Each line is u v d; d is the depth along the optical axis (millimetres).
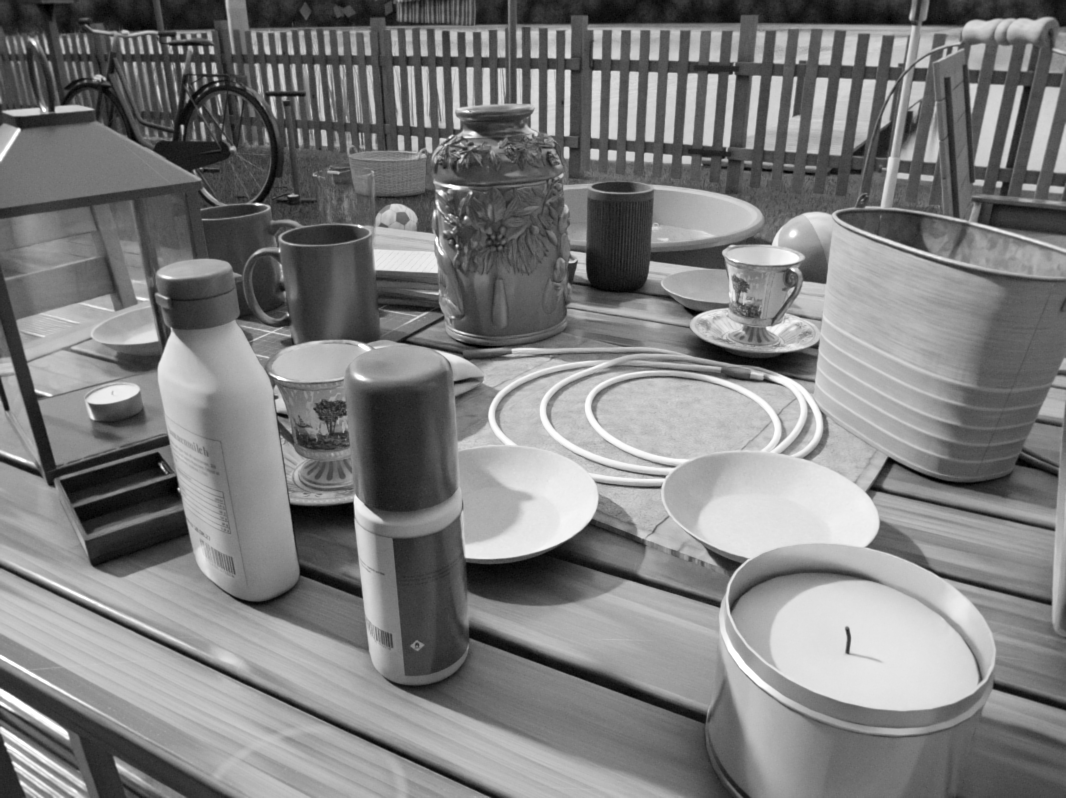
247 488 396
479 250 707
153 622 414
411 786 325
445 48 5648
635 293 892
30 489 532
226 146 4507
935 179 4474
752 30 4694
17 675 384
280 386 488
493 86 5578
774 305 708
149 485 502
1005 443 515
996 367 483
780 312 701
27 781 1200
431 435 323
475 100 5685
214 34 6620
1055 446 572
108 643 400
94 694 370
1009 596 426
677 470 497
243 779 328
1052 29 457
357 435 325
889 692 293
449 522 345
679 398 640
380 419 316
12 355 497
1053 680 371
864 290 545
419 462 325
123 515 490
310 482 520
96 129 520
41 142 498
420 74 5821
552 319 753
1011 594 434
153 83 7173
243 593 423
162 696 369
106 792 1067
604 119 5280
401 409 314
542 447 570
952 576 446
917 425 527
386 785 325
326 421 494
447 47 5638
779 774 295
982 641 304
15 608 424
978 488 523
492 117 687
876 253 528
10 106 8319
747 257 740
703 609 420
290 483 521
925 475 538
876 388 551
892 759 274
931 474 529
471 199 691
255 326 800
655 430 591
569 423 603
